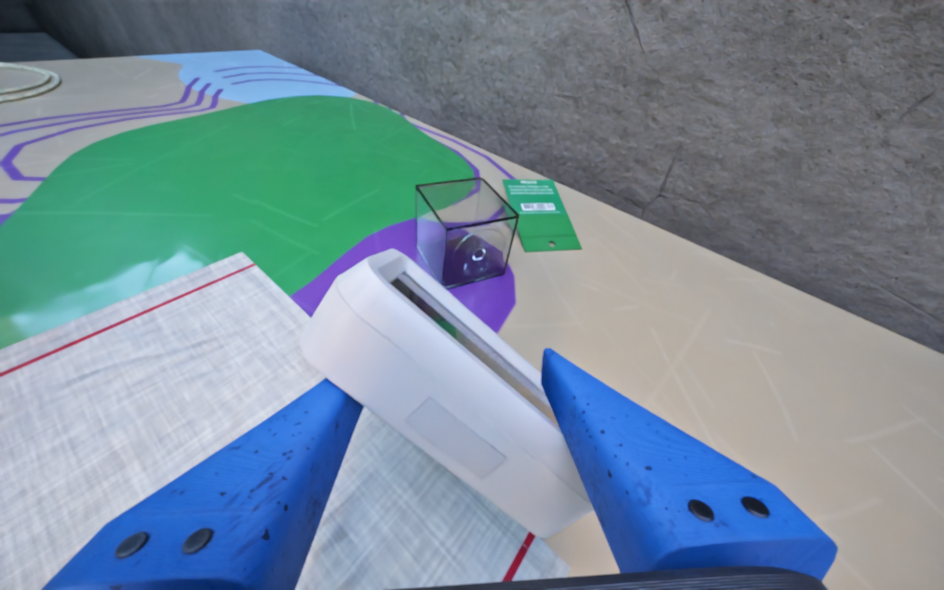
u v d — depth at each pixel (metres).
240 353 0.251
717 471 0.075
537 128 0.575
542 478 0.113
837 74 0.343
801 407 0.279
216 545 0.061
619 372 0.282
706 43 0.391
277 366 0.247
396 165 0.505
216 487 0.072
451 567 0.177
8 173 0.376
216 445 0.205
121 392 0.220
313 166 0.472
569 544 0.191
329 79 0.859
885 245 0.384
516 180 0.448
